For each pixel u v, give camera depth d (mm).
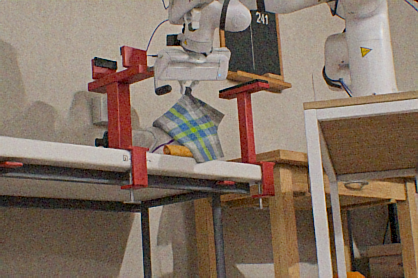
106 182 1779
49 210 2277
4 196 2073
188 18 1891
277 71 3187
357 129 1791
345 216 3149
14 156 1562
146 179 1786
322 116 1552
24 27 2337
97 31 2543
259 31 3152
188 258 2641
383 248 3204
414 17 4171
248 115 2171
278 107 3159
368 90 1673
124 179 1819
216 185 2039
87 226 2365
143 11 2712
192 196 2193
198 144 1968
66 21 2458
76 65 2453
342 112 1545
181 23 1955
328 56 2281
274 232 2378
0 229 2149
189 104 2061
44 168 1664
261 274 2891
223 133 2890
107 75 1906
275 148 3094
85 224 2361
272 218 2389
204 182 2009
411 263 2875
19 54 2306
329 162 2093
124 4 2653
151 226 2550
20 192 2045
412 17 4155
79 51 2473
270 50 3180
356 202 2899
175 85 2756
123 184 1817
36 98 2320
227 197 2540
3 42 2274
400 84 3919
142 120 2611
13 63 2285
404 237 2906
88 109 2454
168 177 1921
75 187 2018
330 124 1717
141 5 2711
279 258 2354
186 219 2669
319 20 3499
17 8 2332
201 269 2570
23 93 2290
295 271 2349
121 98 1840
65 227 2306
